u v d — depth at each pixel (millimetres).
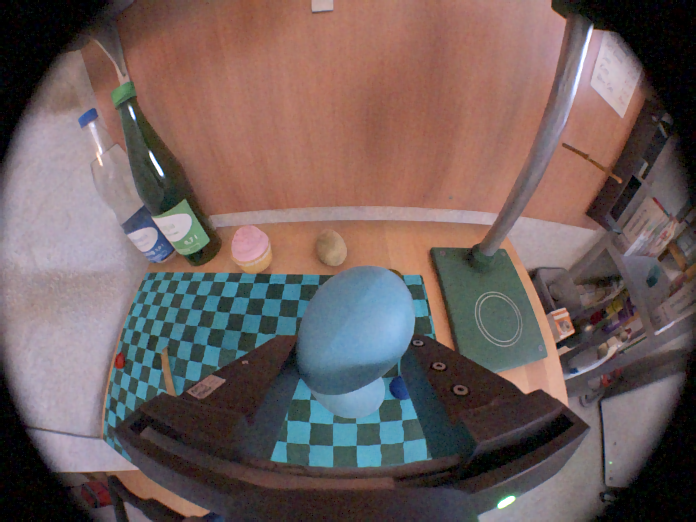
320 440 170
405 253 314
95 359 180
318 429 177
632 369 507
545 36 69
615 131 113
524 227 362
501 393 55
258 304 264
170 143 209
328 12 109
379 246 323
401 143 240
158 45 88
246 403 58
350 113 210
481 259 263
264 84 173
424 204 320
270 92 183
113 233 252
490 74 145
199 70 139
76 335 148
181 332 235
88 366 159
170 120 181
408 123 217
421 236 335
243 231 271
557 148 196
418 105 197
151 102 149
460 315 238
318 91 187
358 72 169
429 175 277
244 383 70
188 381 196
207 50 121
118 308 263
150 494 400
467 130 214
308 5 100
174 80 138
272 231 347
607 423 431
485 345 212
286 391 86
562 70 61
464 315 238
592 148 166
